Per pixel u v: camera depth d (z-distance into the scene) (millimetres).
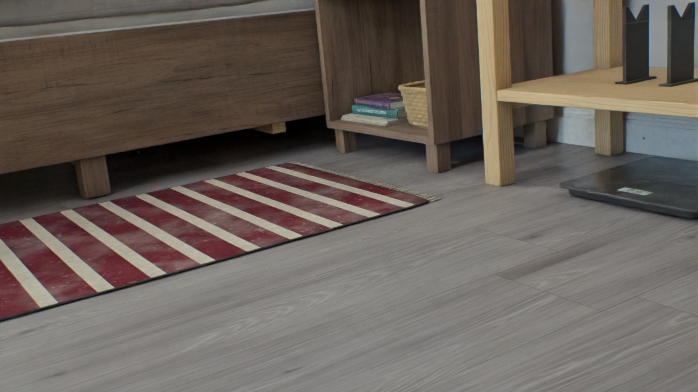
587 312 984
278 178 1861
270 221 1502
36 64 1720
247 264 1285
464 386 831
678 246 1185
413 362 895
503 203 1499
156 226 1541
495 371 857
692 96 1284
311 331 1004
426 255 1248
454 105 1761
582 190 1456
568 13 1907
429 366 882
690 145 1689
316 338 982
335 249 1319
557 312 992
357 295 1109
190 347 990
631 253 1174
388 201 1567
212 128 1973
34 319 1132
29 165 1745
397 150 2085
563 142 1987
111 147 1840
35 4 1721
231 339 1002
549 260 1176
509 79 1587
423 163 1902
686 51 1426
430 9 1682
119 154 2412
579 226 1321
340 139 2105
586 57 1890
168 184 1931
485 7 1545
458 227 1376
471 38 1758
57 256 1405
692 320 936
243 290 1170
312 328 1013
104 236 1504
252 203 1650
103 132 1824
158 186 1919
